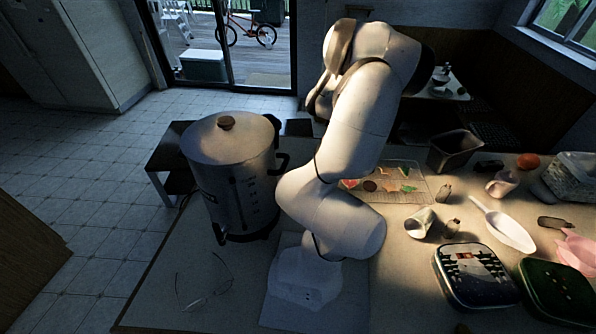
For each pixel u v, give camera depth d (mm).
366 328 680
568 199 1036
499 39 2602
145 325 677
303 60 3134
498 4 2607
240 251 837
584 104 1712
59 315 1500
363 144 434
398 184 1083
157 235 1884
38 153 2492
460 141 1177
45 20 2322
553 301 696
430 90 2090
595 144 1642
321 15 2787
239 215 706
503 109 2449
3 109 3015
